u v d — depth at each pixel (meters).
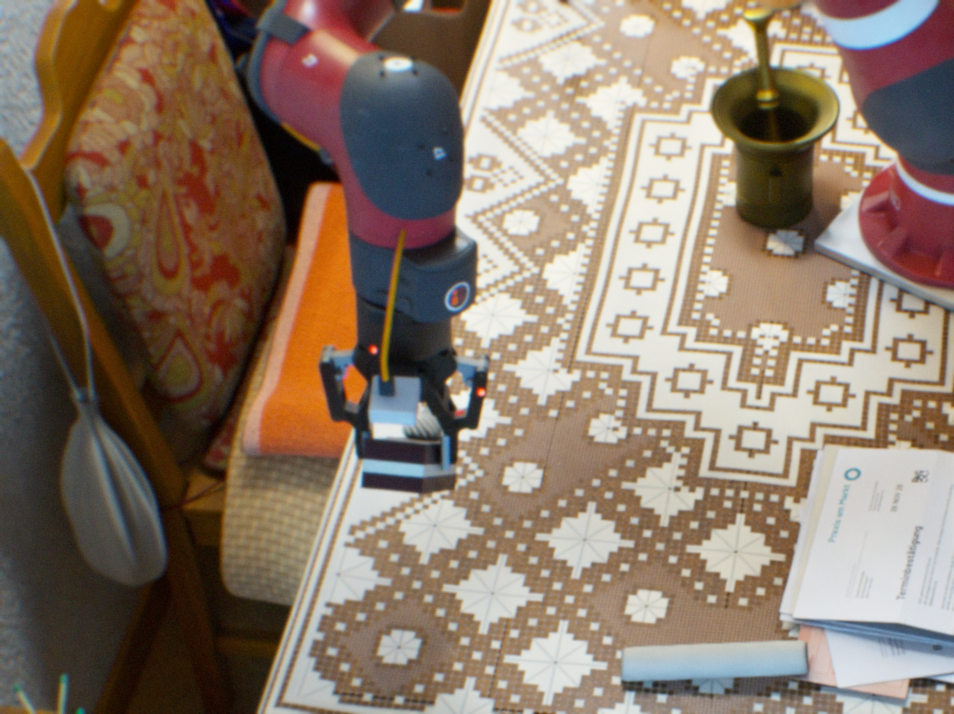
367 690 1.770
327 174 2.573
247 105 2.483
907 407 1.983
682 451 1.947
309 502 2.239
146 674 2.717
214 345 2.272
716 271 2.107
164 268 2.150
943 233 2.057
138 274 2.120
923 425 1.968
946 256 2.066
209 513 2.318
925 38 1.657
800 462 1.938
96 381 2.168
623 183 2.196
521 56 2.336
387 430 1.961
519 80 2.309
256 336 2.406
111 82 2.084
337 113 1.449
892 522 1.850
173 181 2.162
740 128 2.101
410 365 1.569
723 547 1.870
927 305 2.074
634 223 2.155
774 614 1.821
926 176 2.018
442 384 1.603
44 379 2.360
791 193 2.112
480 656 1.792
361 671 1.783
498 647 1.798
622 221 2.158
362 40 1.496
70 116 2.096
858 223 2.121
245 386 2.386
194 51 2.210
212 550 2.854
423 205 1.466
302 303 2.355
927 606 1.782
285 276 2.507
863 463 1.908
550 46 2.350
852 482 1.895
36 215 2.011
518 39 2.354
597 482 1.922
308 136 1.500
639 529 1.886
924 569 1.808
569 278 2.101
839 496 1.887
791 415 1.976
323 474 2.248
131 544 2.264
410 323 1.535
